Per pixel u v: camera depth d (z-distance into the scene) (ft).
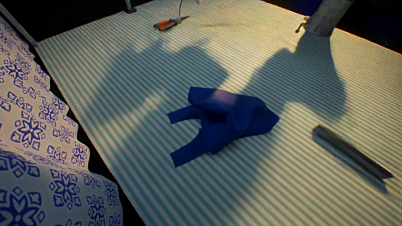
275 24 2.619
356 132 1.420
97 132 1.380
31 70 1.477
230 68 1.916
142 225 3.284
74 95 1.627
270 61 2.015
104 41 2.229
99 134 1.369
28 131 0.748
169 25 2.396
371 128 1.447
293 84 1.775
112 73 1.832
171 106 1.562
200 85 1.738
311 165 1.237
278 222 1.014
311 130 1.426
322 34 2.409
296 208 1.062
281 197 1.102
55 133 0.929
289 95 1.675
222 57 2.043
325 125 1.460
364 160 1.201
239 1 3.174
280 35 2.408
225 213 1.043
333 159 1.267
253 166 1.229
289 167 1.227
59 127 1.152
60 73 1.824
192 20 2.636
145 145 1.318
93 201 0.754
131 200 1.078
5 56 0.962
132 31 2.398
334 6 2.116
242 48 2.174
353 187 1.140
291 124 1.461
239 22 2.627
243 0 3.212
